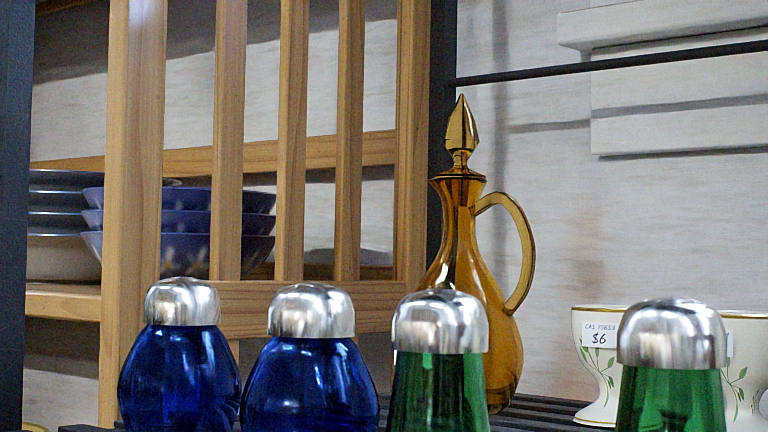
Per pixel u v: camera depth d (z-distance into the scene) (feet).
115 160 2.281
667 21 2.466
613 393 2.086
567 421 2.125
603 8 2.582
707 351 1.192
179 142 3.910
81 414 4.272
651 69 2.578
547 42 2.847
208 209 2.611
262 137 3.602
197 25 3.866
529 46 2.886
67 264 3.035
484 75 2.606
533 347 2.838
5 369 1.852
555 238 2.806
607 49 2.662
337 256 2.752
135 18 2.300
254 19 3.655
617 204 2.686
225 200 2.485
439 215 2.665
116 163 2.279
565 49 2.808
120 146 2.278
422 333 1.335
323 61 3.419
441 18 2.686
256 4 3.651
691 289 2.543
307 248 3.434
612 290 2.686
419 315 1.342
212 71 3.797
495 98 2.955
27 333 4.577
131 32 2.293
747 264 2.453
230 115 2.498
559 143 2.809
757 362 1.881
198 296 1.775
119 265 2.269
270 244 2.754
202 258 2.609
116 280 2.267
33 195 2.934
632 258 2.652
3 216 1.853
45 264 3.026
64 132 4.442
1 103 1.871
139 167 2.303
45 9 4.366
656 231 2.611
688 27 2.438
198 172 3.644
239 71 2.518
